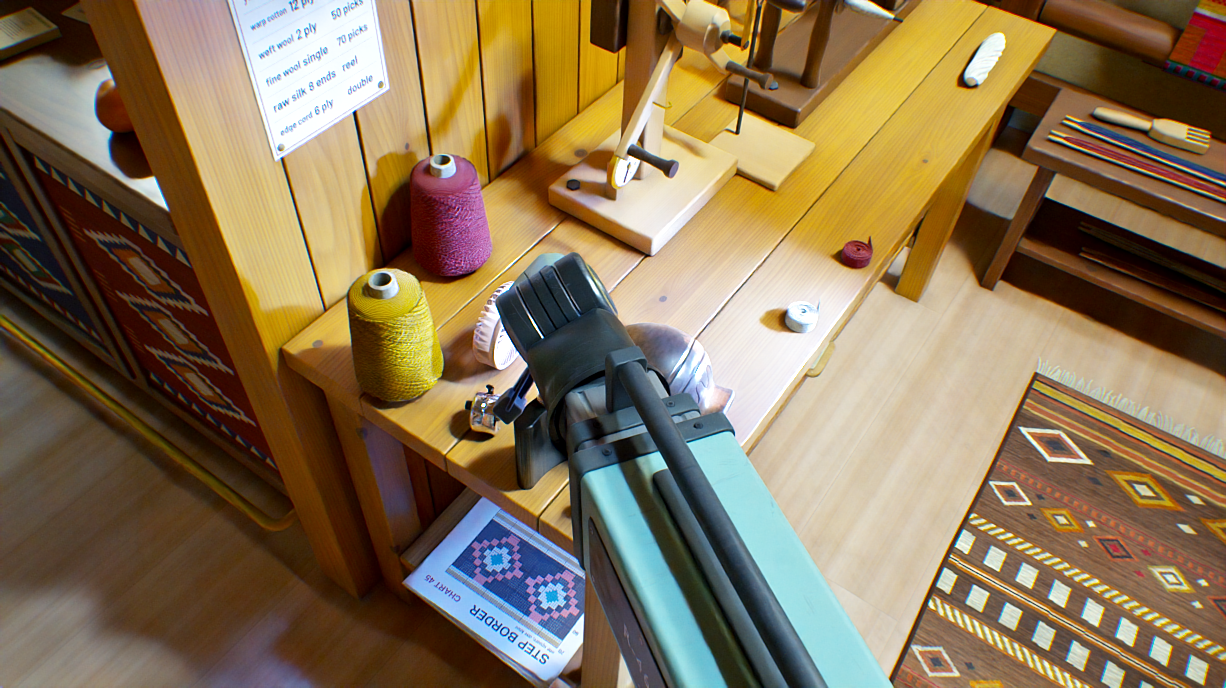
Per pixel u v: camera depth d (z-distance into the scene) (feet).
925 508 6.348
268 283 3.703
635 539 1.550
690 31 3.830
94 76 4.106
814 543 6.128
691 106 5.201
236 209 3.381
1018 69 5.619
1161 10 7.900
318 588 5.737
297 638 5.526
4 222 5.588
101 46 2.987
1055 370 7.217
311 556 5.872
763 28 5.077
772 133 5.002
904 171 4.925
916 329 7.419
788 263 4.425
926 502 6.379
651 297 4.234
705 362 3.468
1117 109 7.074
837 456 6.586
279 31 3.164
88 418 6.450
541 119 4.828
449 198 3.892
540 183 4.705
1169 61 7.151
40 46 4.230
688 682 1.366
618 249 4.425
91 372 6.707
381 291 3.422
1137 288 7.147
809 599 1.469
